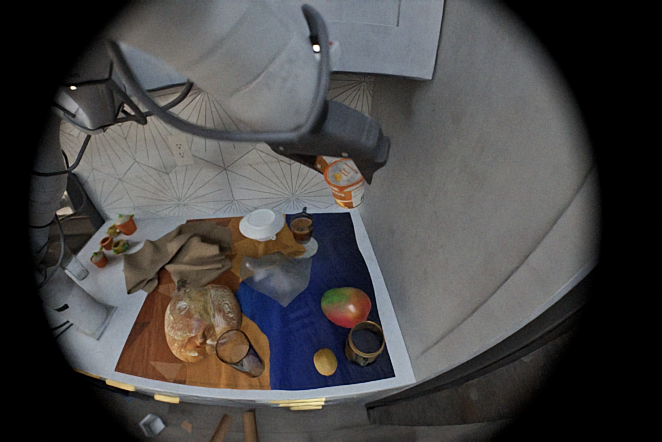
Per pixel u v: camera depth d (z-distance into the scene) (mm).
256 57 88
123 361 366
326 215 821
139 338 418
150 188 722
